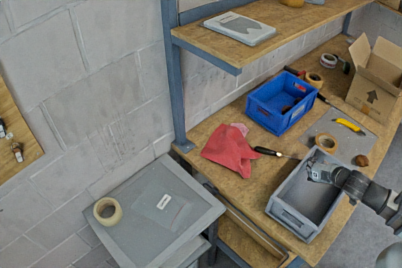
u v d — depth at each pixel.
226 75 1.167
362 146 1.120
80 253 1.109
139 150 1.042
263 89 1.209
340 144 1.129
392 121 1.237
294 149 1.112
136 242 0.883
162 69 0.881
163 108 0.998
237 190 0.985
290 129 1.189
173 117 1.028
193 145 1.121
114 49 0.699
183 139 1.103
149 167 1.101
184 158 1.114
